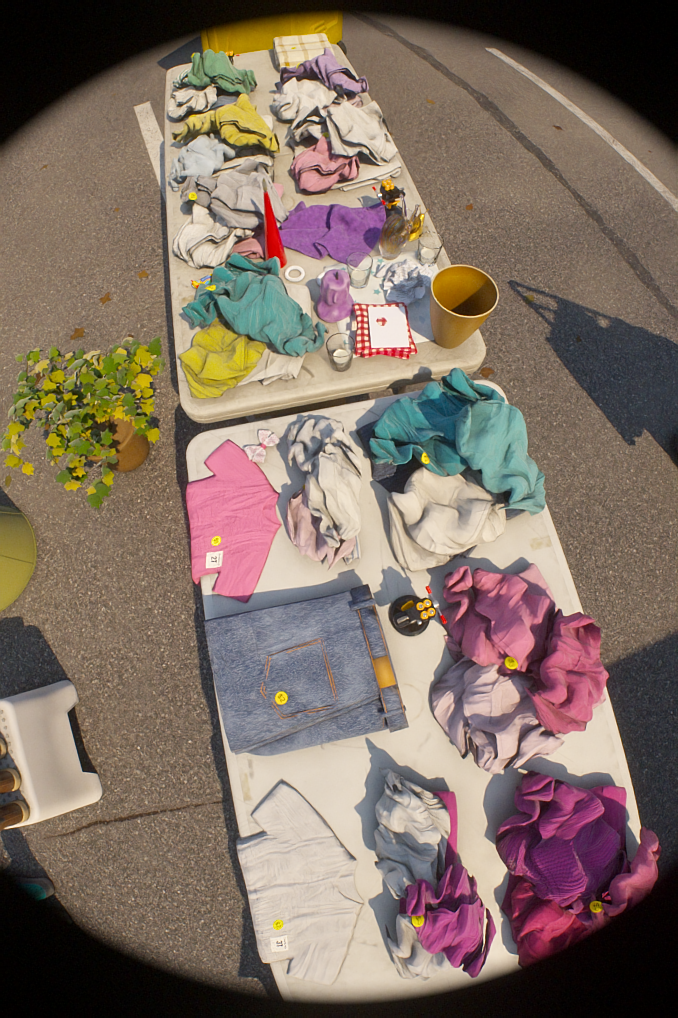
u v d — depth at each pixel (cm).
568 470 159.8
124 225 200.2
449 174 210.7
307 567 87.7
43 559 149.6
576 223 201.0
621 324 181.3
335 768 76.6
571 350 176.4
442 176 210.1
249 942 113.2
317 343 98.0
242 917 115.8
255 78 135.9
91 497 128.7
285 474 93.9
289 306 96.3
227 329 99.5
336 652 77.5
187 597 145.9
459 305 100.8
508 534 89.8
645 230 201.6
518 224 199.5
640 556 149.8
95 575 148.0
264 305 91.6
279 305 93.2
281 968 65.0
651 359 175.8
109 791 126.8
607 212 204.7
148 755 130.5
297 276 110.7
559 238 197.1
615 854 61.0
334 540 78.2
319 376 101.3
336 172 115.6
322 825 73.3
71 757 120.7
